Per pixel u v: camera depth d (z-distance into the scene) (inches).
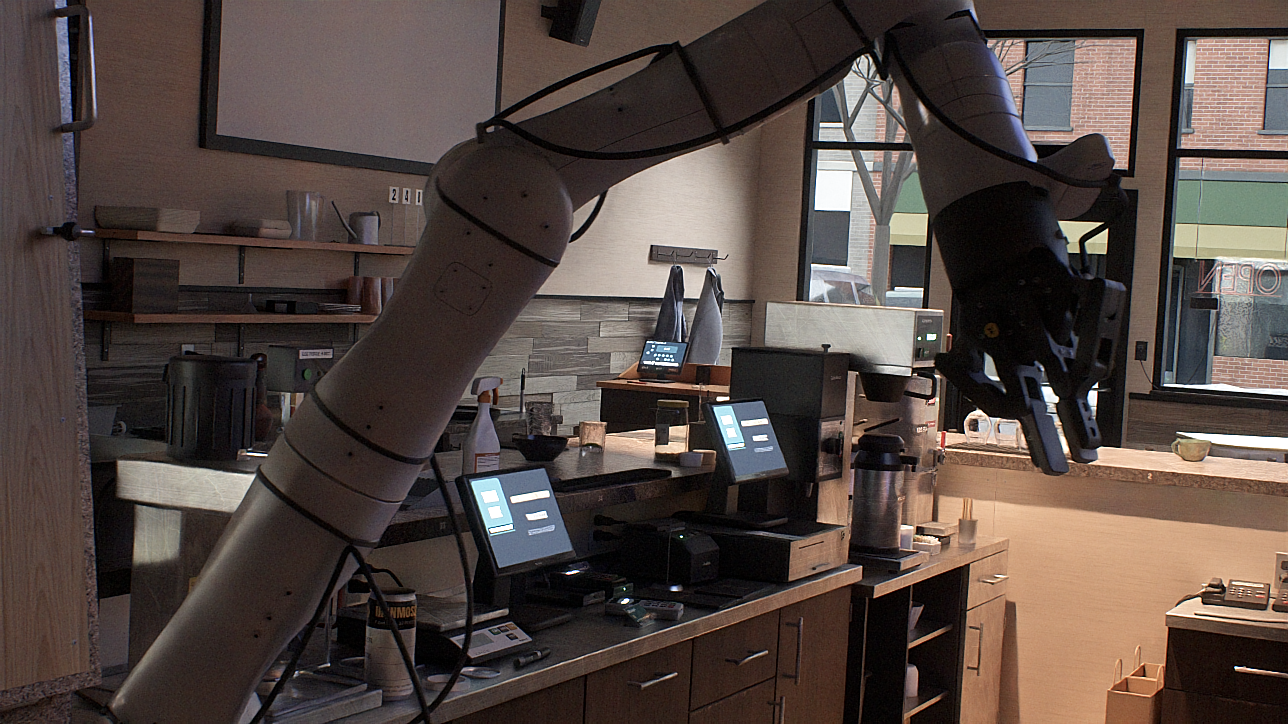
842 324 215.48
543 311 395.86
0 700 86.19
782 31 48.10
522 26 381.04
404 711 126.80
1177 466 248.90
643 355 414.78
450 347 47.75
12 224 88.23
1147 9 444.88
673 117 48.80
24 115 89.25
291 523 48.39
